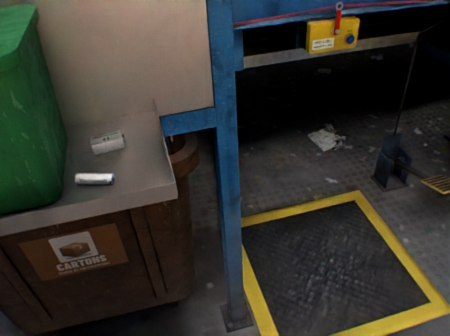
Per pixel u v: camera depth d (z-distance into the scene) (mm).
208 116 676
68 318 997
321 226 1387
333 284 1196
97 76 587
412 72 2316
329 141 1798
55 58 554
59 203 481
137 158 546
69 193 495
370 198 1496
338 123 1919
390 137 1479
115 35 558
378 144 1765
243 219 1437
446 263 1237
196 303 1183
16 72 375
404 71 2331
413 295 1146
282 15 1142
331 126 1861
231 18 590
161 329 1121
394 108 2002
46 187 458
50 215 448
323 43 1153
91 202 452
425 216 1404
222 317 1142
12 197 453
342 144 1780
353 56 2535
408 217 1406
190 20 573
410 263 1237
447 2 1215
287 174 1637
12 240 771
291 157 1726
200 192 1579
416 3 1208
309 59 2529
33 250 804
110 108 624
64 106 601
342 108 2028
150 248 889
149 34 570
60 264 853
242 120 1988
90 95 602
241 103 2124
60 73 569
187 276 1016
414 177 1575
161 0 545
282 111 2035
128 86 610
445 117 1912
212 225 1434
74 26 535
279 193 1549
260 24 1109
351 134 1839
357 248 1300
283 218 1429
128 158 547
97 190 497
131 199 464
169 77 619
